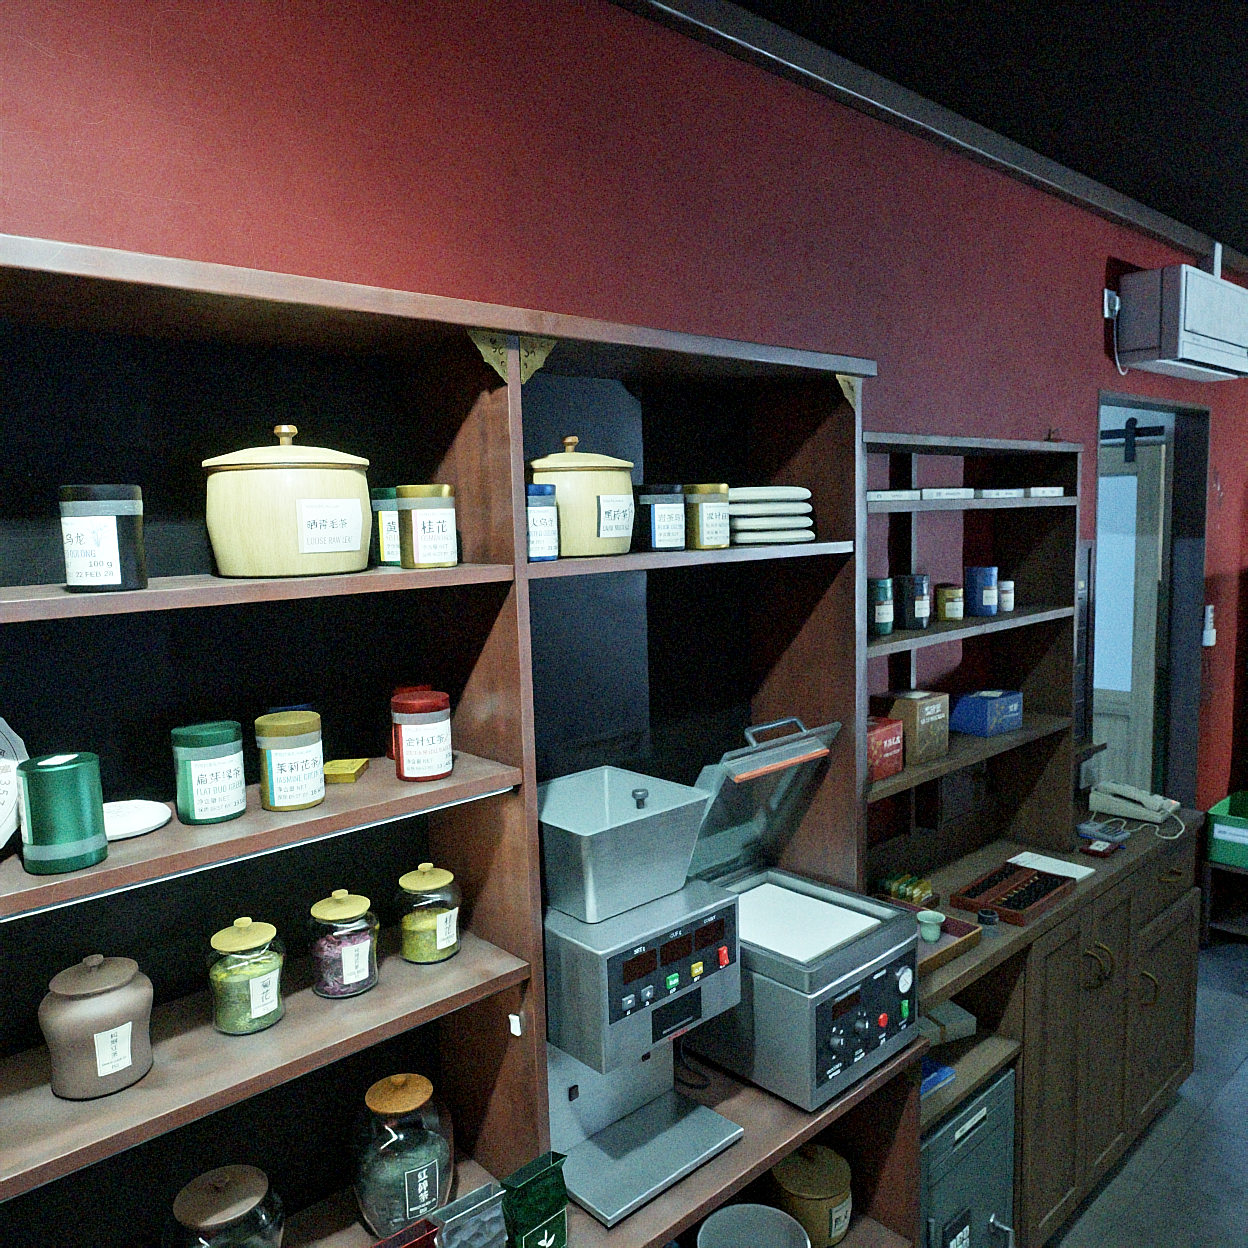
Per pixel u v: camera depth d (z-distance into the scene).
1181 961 2.899
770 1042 1.620
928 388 2.403
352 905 1.270
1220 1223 2.502
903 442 1.938
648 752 1.816
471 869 1.425
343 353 1.351
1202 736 3.946
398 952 1.383
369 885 1.443
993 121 2.400
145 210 1.190
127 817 1.074
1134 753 4.002
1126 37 1.980
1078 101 2.293
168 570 1.225
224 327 1.147
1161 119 2.417
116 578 0.974
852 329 2.177
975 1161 2.125
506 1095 1.415
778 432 1.890
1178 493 3.862
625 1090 1.559
